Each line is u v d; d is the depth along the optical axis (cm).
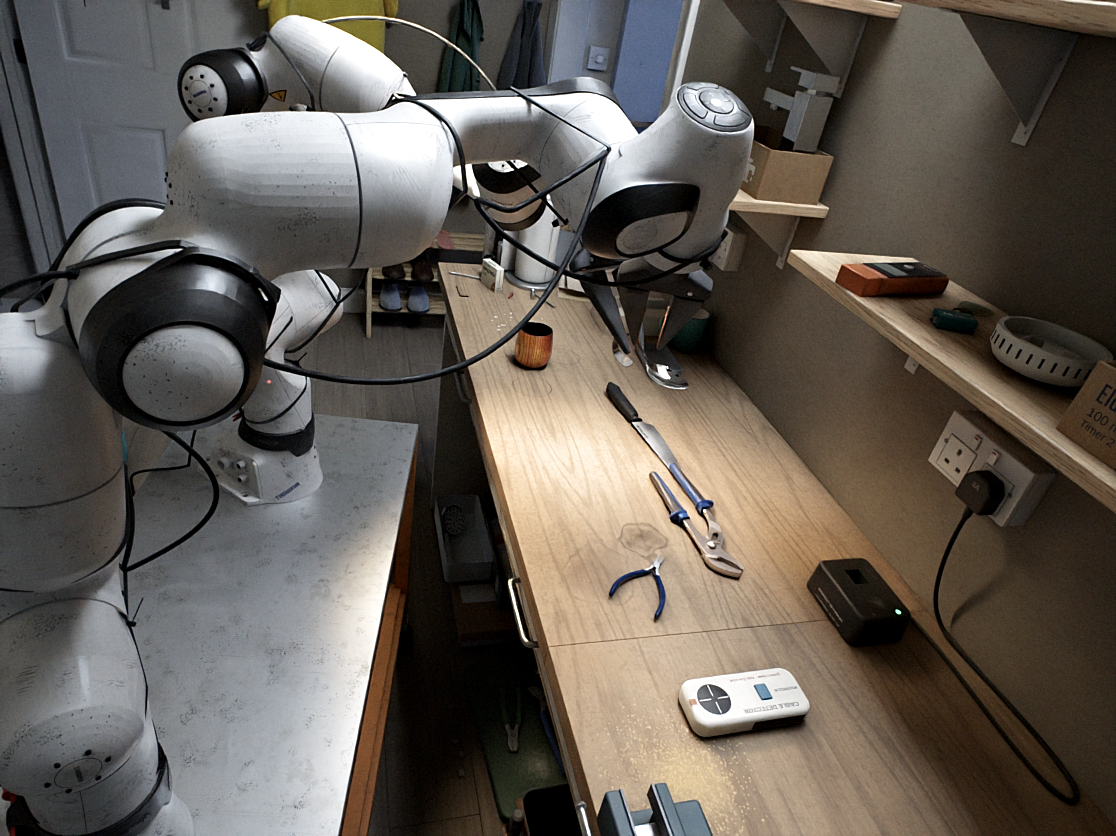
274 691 98.9
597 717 85.0
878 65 119.7
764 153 125.5
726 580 108.1
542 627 95.2
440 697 181.5
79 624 58.6
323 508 130.7
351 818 132.6
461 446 229.1
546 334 154.9
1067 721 89.4
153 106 274.7
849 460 126.9
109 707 54.8
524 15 286.9
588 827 71.1
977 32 85.3
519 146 67.7
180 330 43.3
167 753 89.7
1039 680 92.8
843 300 95.1
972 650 102.6
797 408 141.3
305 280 116.4
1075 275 88.0
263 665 102.0
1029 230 93.8
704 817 72.2
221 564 116.1
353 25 275.8
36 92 262.8
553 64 302.5
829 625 103.7
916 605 110.1
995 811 83.0
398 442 150.9
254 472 126.2
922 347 82.3
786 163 125.7
